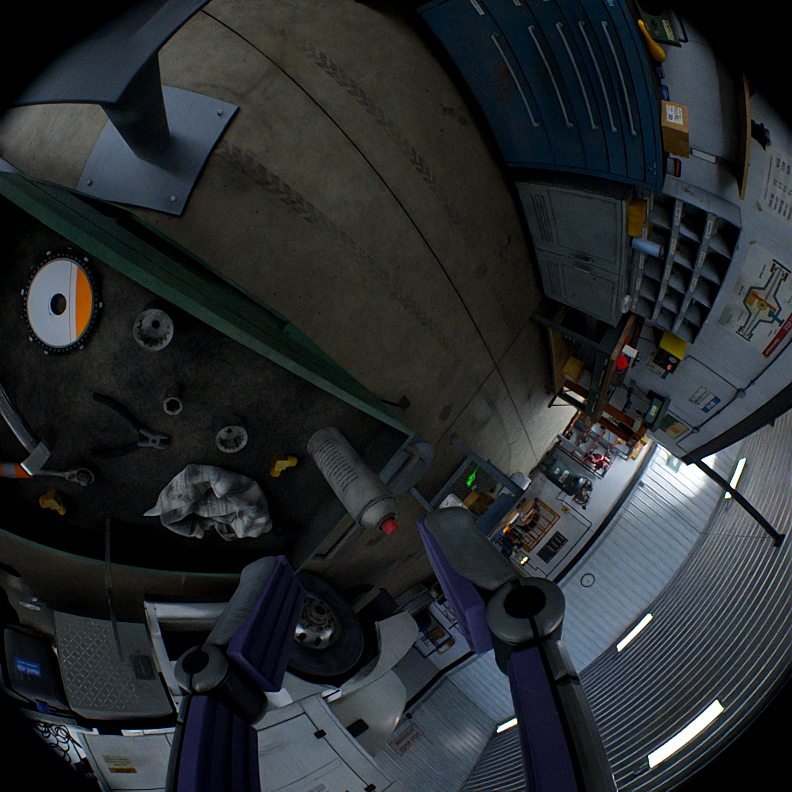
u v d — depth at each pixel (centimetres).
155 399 25.5
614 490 592.9
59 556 64.9
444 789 176.0
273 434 39.3
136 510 28.7
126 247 15.7
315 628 161.6
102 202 23.2
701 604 210.6
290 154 71.1
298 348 41.3
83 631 41.3
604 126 51.5
